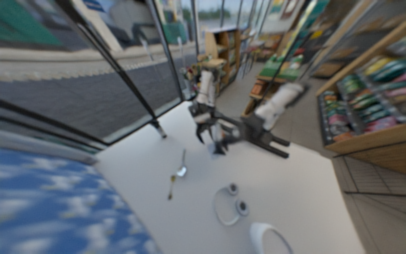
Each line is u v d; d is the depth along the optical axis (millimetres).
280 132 1870
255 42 4122
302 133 1862
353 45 3082
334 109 1941
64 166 504
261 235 356
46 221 298
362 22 2657
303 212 504
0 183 335
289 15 4352
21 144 482
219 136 343
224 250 417
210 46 2083
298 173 620
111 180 579
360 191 1290
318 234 465
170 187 551
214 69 507
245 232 448
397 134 1222
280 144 753
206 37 2024
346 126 1697
